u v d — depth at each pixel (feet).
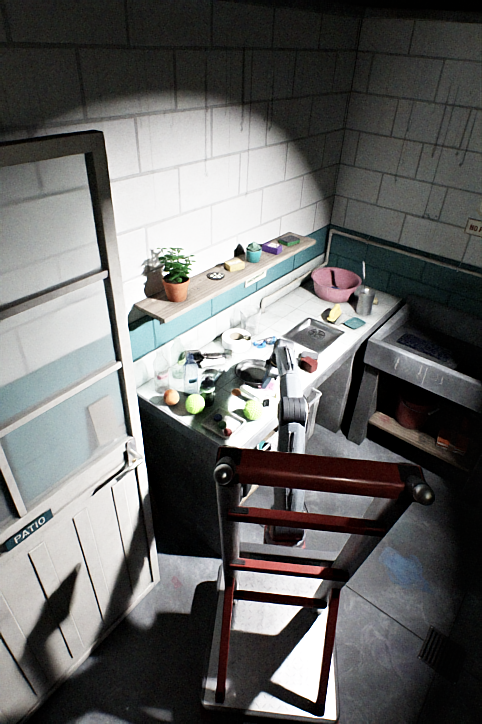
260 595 5.887
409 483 2.919
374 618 7.171
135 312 6.471
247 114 6.723
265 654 6.108
